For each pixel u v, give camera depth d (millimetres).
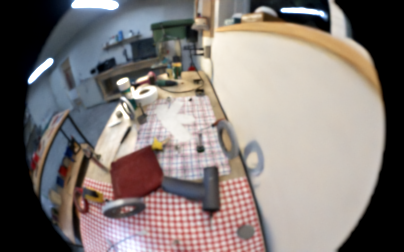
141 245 156
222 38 440
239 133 416
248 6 319
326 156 89
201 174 337
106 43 1478
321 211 69
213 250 171
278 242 133
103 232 138
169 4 1358
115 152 371
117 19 1214
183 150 398
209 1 412
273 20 144
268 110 233
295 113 153
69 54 1033
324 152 94
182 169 347
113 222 183
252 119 312
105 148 378
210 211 223
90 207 184
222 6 368
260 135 276
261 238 181
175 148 392
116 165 313
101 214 185
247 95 324
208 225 227
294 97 150
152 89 625
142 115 492
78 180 855
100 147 378
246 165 367
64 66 1298
